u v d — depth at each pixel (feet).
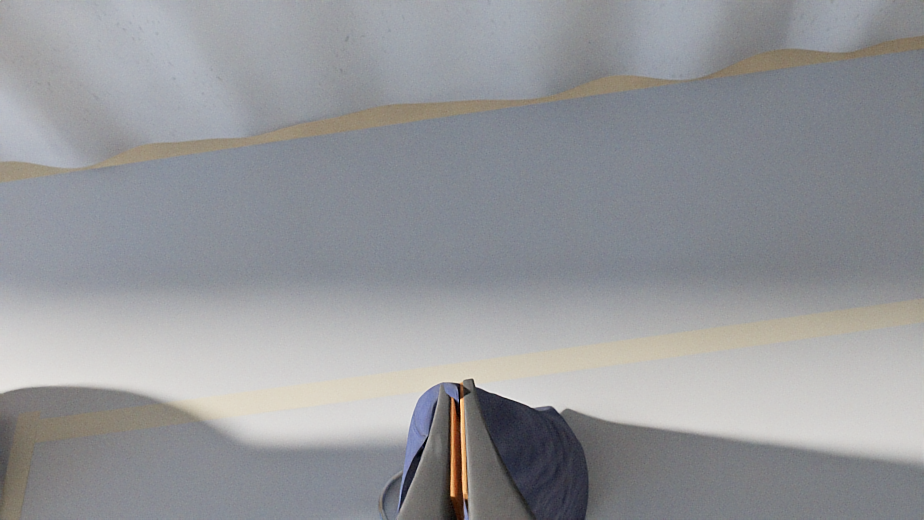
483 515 0.461
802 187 2.116
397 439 1.844
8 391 2.021
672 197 2.142
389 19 2.056
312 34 2.050
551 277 2.043
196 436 1.900
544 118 2.346
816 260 1.990
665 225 2.094
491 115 2.375
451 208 2.198
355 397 1.913
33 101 2.100
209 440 1.891
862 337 1.864
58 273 2.215
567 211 2.152
